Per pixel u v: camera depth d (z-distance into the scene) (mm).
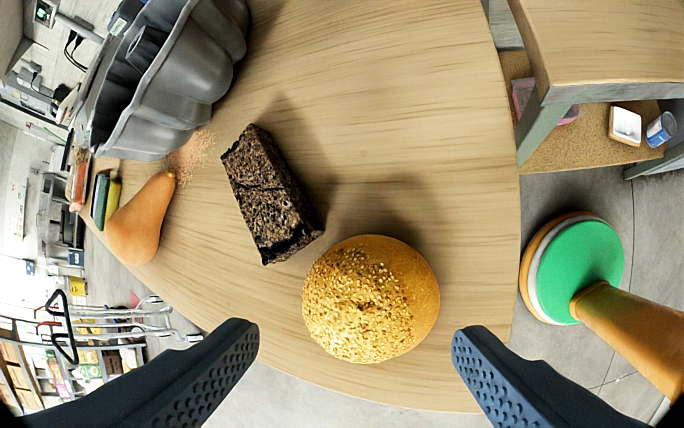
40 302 2007
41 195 2736
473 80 143
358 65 185
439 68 155
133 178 323
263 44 248
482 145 131
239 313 168
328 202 163
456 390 90
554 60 120
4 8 222
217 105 253
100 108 250
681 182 389
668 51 68
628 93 99
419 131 150
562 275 524
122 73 289
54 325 937
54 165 2844
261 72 234
